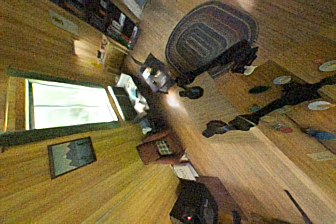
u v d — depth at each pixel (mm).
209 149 1541
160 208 1464
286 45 869
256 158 1146
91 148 1370
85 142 1375
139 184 1473
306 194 926
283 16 855
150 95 2396
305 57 440
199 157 1695
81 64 2371
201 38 1352
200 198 1413
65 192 985
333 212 838
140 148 1653
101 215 1043
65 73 1902
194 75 463
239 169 1290
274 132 547
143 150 1650
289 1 822
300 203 962
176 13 1561
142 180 1555
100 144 1490
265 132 572
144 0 1989
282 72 493
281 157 1002
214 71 1304
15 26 1621
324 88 420
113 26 2105
